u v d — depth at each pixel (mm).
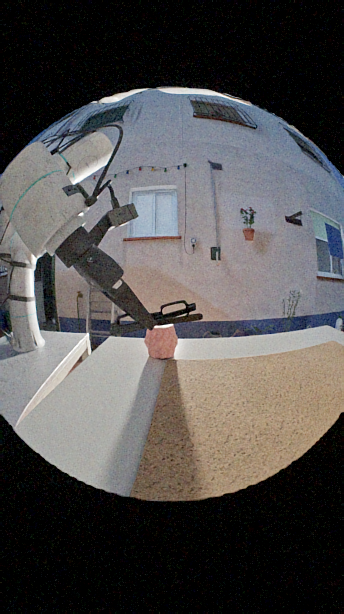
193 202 1904
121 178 1896
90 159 202
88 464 76
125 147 1825
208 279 1997
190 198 1900
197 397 218
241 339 453
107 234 1987
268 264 1942
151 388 249
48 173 114
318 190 1710
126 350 397
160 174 1874
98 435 132
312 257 1886
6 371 245
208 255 1967
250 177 1814
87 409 177
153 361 346
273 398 183
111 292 198
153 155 1837
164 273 2010
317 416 98
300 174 1710
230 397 209
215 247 1948
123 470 82
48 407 151
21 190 97
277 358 304
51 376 322
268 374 252
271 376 243
